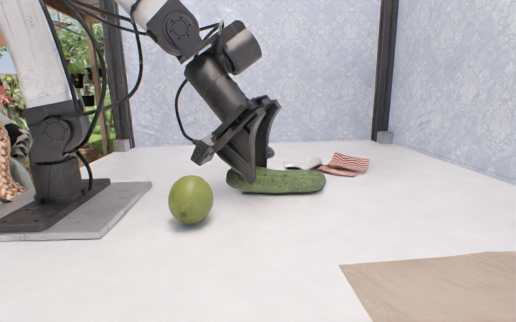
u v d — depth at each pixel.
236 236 0.348
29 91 0.367
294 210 0.420
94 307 0.232
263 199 0.467
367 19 0.895
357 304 0.230
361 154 0.780
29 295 0.246
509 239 0.320
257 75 0.925
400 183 0.529
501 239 0.321
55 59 0.377
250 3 0.869
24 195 0.478
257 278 0.267
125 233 0.360
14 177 1.432
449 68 0.655
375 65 0.933
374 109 0.960
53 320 0.218
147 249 0.322
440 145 0.697
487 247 0.306
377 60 0.924
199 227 0.373
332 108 0.964
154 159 0.776
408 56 0.817
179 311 0.228
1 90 7.537
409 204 0.431
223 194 0.494
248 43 0.448
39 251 0.319
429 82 0.729
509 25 0.496
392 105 0.918
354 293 0.243
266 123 0.480
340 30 0.900
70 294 0.248
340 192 0.490
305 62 0.921
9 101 7.983
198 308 0.231
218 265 0.289
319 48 0.912
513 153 0.501
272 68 0.921
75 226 0.359
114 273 0.278
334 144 0.935
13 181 1.350
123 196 0.465
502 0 0.506
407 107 0.834
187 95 0.931
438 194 0.468
